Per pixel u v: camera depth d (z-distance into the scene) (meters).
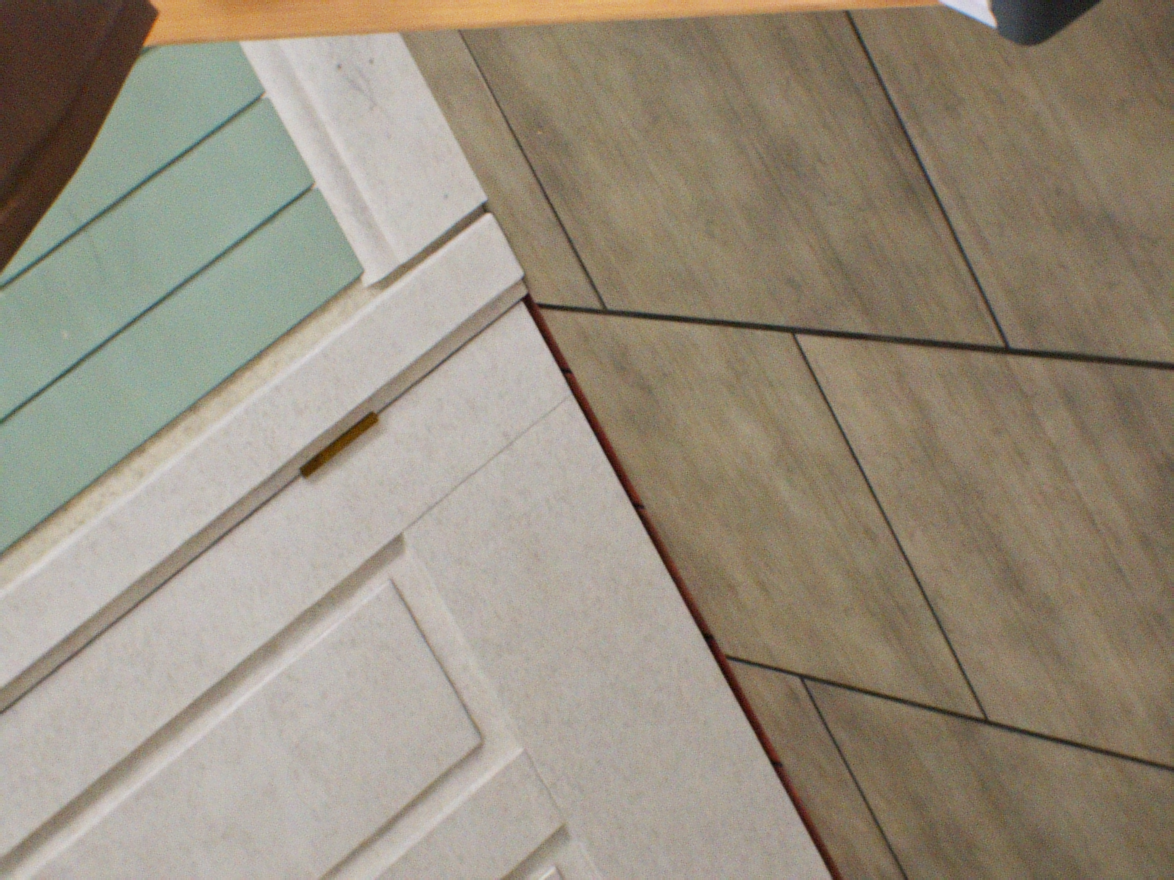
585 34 2.784
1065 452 2.570
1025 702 2.869
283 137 3.024
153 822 3.024
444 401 3.141
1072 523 2.626
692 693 3.310
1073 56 2.254
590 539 3.236
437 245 3.123
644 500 3.251
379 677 3.134
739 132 2.677
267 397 3.024
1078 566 2.658
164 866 3.033
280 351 3.047
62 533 2.950
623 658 3.265
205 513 3.000
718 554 3.189
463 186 3.112
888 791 3.206
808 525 2.999
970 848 3.135
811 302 2.751
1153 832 2.823
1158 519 2.520
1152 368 2.407
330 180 3.045
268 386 3.026
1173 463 2.456
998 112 2.367
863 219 2.605
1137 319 2.382
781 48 2.549
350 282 3.072
